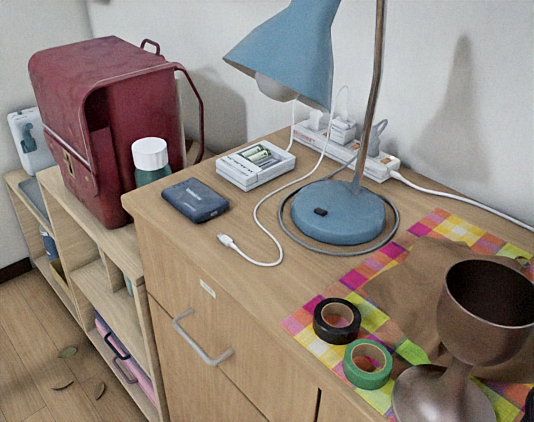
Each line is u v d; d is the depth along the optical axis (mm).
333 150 856
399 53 777
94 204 1035
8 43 1495
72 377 1516
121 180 1003
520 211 725
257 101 1106
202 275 638
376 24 584
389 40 782
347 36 842
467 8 668
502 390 489
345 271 631
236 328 647
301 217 692
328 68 476
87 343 1624
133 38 1444
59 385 1491
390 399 479
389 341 537
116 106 901
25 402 1444
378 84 634
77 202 1131
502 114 688
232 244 662
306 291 600
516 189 716
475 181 762
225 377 753
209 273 624
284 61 449
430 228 707
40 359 1569
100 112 942
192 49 1227
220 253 656
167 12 1248
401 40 765
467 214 739
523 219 726
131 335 1248
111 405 1440
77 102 860
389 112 837
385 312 572
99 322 1550
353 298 590
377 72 624
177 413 1077
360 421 478
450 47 709
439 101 756
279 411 645
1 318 1707
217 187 790
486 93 694
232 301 598
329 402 532
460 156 765
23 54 1540
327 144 863
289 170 837
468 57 694
